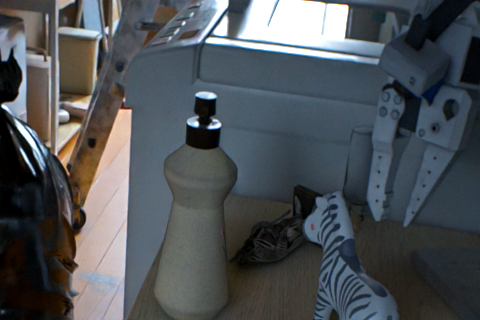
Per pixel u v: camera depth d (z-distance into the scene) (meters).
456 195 0.997
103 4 4.722
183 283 0.711
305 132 1.008
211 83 1.017
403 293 0.807
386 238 0.918
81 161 2.855
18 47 3.108
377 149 0.625
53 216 1.849
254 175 1.047
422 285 0.825
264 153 1.033
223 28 1.079
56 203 1.870
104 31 4.266
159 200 1.090
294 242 0.851
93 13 4.452
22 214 1.796
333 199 0.675
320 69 0.978
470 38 0.561
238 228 0.913
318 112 0.996
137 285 1.148
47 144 3.447
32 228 1.812
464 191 0.993
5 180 1.797
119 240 2.857
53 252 1.889
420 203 0.615
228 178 0.682
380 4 1.342
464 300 0.765
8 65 1.848
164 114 1.042
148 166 1.077
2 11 3.657
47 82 3.362
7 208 1.796
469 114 0.584
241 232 0.904
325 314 0.686
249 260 0.822
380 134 0.613
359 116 0.986
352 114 0.987
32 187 1.806
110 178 3.355
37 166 1.841
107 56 3.106
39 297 1.906
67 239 1.937
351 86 0.977
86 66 4.040
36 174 1.830
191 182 0.675
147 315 0.735
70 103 3.801
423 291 0.814
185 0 2.651
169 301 0.720
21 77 1.878
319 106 0.993
